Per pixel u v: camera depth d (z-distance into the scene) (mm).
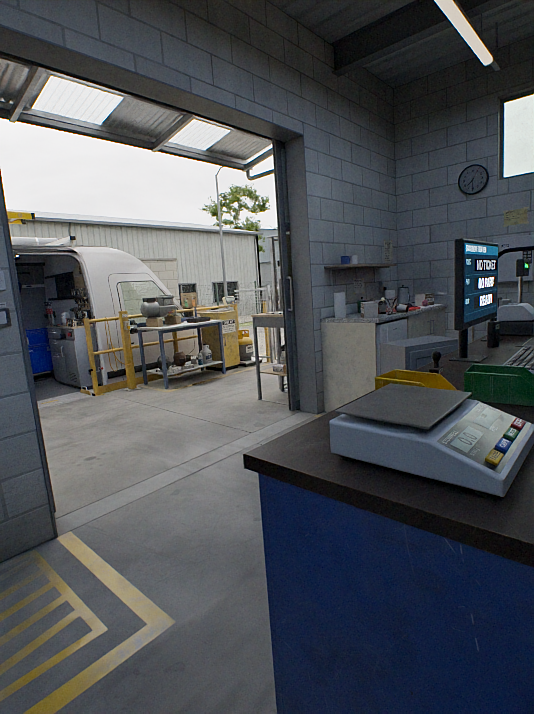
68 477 2837
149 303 5382
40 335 6649
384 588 642
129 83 2384
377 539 636
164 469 2870
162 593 1670
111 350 5303
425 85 4376
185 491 2530
